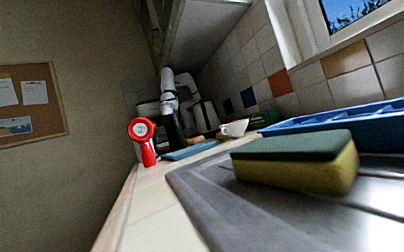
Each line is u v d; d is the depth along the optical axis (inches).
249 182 5.94
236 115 35.22
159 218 4.86
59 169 37.13
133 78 47.11
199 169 9.61
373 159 5.06
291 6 23.55
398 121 4.57
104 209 39.38
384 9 16.57
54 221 35.40
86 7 44.97
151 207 5.86
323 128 6.39
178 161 14.39
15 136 34.68
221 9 23.49
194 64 40.46
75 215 37.00
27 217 33.81
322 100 18.52
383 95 13.95
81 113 40.57
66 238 35.76
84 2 44.96
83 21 44.09
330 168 3.59
